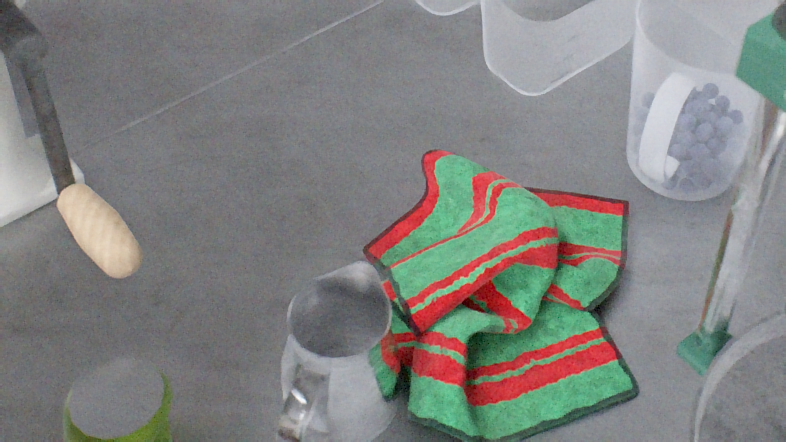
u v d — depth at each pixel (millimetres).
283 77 1048
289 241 918
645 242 940
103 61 1048
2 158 891
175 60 1055
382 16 1117
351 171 974
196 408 810
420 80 1057
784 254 941
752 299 907
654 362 861
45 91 748
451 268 843
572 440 811
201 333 853
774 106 590
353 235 926
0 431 789
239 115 1011
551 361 850
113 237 758
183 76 1041
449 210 932
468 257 848
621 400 833
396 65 1069
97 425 714
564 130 1024
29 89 744
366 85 1048
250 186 955
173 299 872
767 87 571
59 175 785
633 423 824
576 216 949
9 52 723
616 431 818
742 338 705
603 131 1026
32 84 741
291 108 1021
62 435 790
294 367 766
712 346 714
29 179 912
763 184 624
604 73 1080
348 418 771
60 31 1073
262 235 920
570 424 820
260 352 845
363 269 795
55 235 908
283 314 869
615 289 905
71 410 720
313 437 776
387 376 777
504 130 1019
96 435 710
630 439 815
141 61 1051
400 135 1007
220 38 1080
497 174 910
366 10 1122
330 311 818
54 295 869
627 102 1055
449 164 924
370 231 930
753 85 577
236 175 963
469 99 1044
